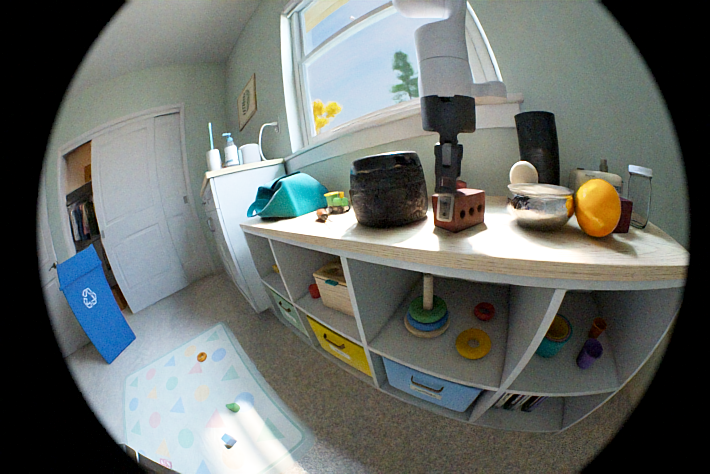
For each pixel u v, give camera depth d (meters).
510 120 0.331
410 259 0.232
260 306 0.898
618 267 0.058
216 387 0.443
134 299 0.804
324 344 0.625
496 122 0.357
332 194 0.516
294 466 0.202
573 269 0.104
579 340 0.168
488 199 0.399
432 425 0.327
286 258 0.577
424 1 0.101
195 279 1.505
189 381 0.416
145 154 0.898
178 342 0.650
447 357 0.310
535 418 0.163
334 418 0.401
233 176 0.760
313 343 0.667
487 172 0.433
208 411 0.310
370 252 0.271
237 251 0.802
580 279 0.098
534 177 0.230
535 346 0.147
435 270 0.220
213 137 1.528
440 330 0.376
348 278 0.337
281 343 0.772
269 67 0.837
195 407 0.298
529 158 0.259
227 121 1.562
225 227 0.755
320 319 0.505
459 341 0.321
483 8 0.198
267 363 0.641
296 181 0.596
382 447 0.284
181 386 0.366
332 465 0.224
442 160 0.179
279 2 0.566
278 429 0.331
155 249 1.100
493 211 0.303
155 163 1.022
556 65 0.168
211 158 0.660
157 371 0.367
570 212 0.137
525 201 0.180
